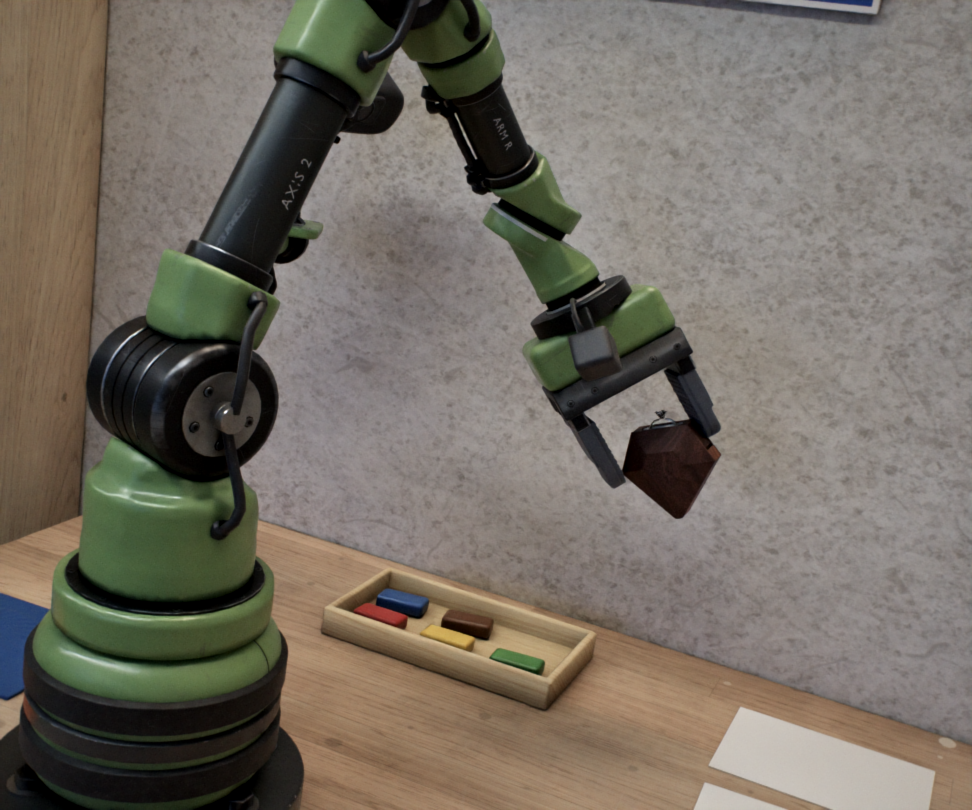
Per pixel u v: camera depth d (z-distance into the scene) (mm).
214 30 1139
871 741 963
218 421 620
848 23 919
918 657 990
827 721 984
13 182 1123
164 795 647
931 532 966
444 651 960
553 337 793
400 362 1129
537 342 804
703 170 983
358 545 1187
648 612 1077
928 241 925
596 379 795
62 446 1270
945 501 958
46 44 1119
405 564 1170
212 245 631
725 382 1009
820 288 964
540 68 1021
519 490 1105
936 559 969
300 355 1171
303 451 1192
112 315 1253
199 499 635
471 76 702
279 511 1217
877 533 983
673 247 1005
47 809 666
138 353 629
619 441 1057
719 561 1042
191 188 1184
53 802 672
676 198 996
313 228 994
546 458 1088
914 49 904
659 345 796
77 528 1141
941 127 907
